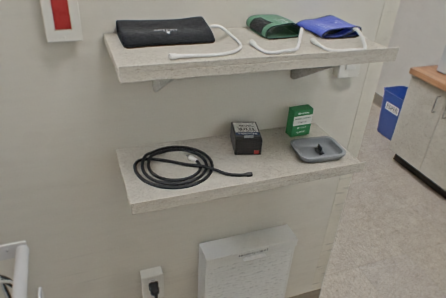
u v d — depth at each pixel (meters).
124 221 1.178
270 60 0.778
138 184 0.918
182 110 1.053
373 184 2.625
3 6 0.791
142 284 1.292
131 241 1.228
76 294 1.262
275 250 1.366
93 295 1.291
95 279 1.258
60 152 0.994
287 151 1.080
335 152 1.082
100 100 0.961
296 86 1.143
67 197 1.068
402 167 2.821
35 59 0.862
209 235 1.336
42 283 1.191
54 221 1.093
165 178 0.931
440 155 2.431
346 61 0.844
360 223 2.290
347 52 0.833
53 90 0.910
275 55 0.779
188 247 1.330
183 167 0.987
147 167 0.966
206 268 1.301
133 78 0.700
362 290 1.886
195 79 1.020
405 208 2.430
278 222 1.425
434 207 2.455
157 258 1.306
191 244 1.328
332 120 1.261
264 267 1.408
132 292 1.348
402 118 2.677
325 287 1.888
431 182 2.627
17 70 0.861
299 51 0.849
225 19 0.965
